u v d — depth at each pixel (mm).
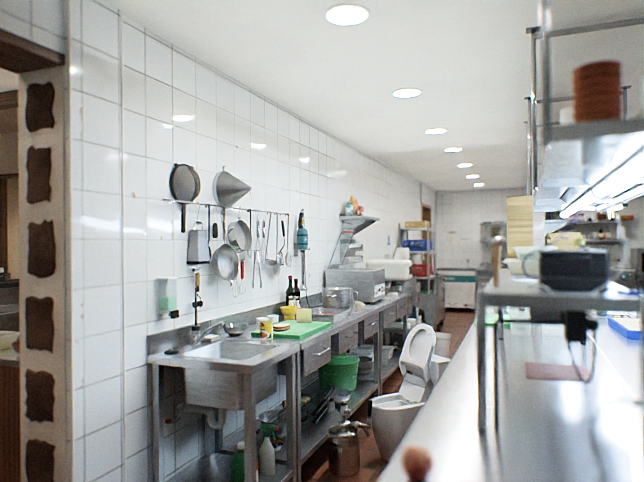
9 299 4307
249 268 3364
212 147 2973
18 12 1828
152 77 2493
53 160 2025
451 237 10734
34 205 2065
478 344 1494
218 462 2730
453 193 10724
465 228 10632
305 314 3263
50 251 2020
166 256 2578
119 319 2233
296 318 3602
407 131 4756
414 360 3301
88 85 2085
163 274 2555
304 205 4229
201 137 2871
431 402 1770
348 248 5006
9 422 2201
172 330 2583
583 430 1495
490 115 4185
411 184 8386
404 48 2730
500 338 2908
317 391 4029
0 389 2222
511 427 1524
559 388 1926
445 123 4451
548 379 2046
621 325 3062
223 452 2897
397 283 5575
